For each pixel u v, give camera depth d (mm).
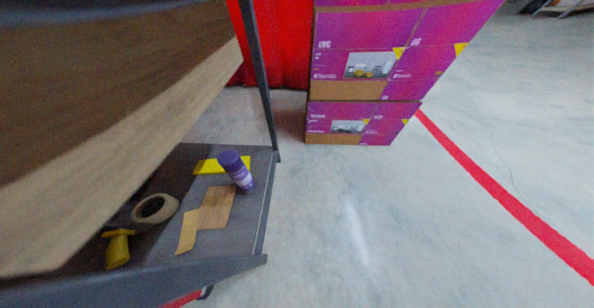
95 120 122
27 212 100
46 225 106
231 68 329
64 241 113
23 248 101
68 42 114
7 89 95
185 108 202
